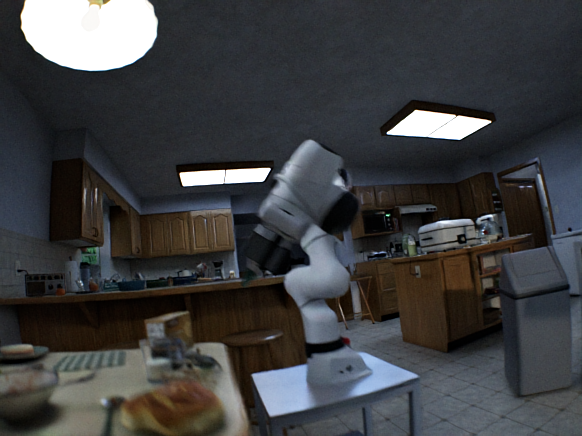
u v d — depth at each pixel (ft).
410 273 9.746
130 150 10.513
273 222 1.556
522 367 4.475
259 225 1.779
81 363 2.231
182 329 2.784
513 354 4.831
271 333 5.156
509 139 13.551
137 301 6.211
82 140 8.148
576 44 5.791
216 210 17.620
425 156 15.499
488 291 9.268
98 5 2.189
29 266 6.195
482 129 12.155
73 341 5.664
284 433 4.483
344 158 14.692
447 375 6.463
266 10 5.235
